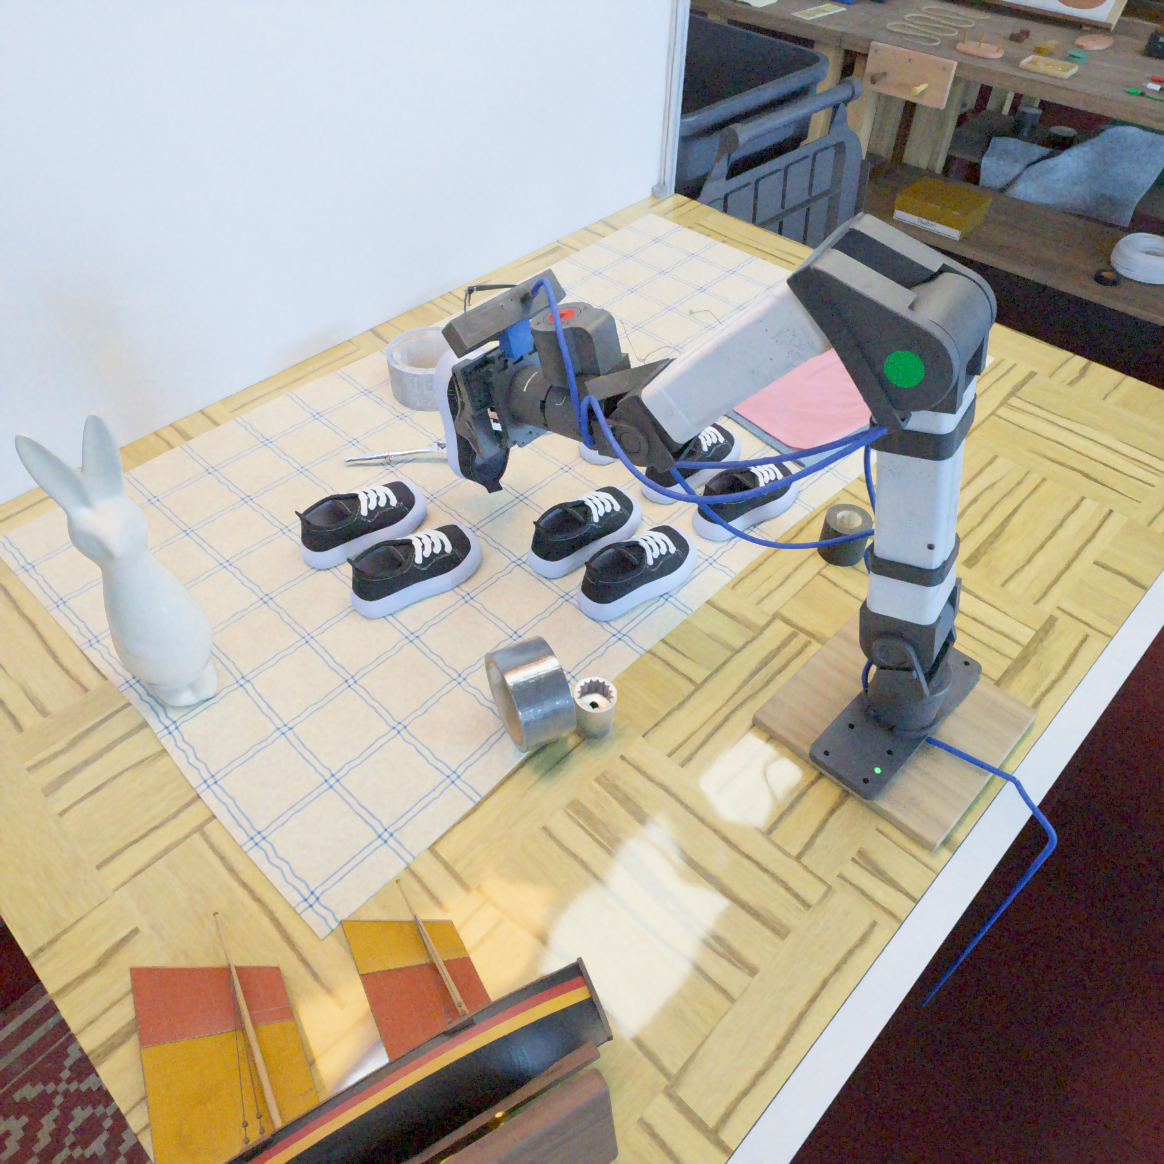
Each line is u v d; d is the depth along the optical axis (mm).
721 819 792
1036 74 2077
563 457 1123
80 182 945
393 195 1233
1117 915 1557
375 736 844
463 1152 524
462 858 766
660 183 1625
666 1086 649
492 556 1005
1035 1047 1413
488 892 746
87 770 821
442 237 1332
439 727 851
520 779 818
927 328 562
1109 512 1066
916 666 747
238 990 670
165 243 1042
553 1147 550
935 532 677
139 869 757
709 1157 619
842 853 771
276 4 995
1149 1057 1404
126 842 773
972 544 1028
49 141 906
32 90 874
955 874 762
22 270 949
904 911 737
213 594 963
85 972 700
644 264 1454
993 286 3005
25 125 884
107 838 776
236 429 1156
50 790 807
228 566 991
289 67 1041
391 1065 576
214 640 921
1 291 945
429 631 931
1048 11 2314
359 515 974
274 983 681
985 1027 1432
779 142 1957
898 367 587
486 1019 604
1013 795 814
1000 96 3112
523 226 1440
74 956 708
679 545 971
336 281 1238
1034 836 1656
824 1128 1335
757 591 976
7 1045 1394
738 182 1798
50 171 920
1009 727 842
